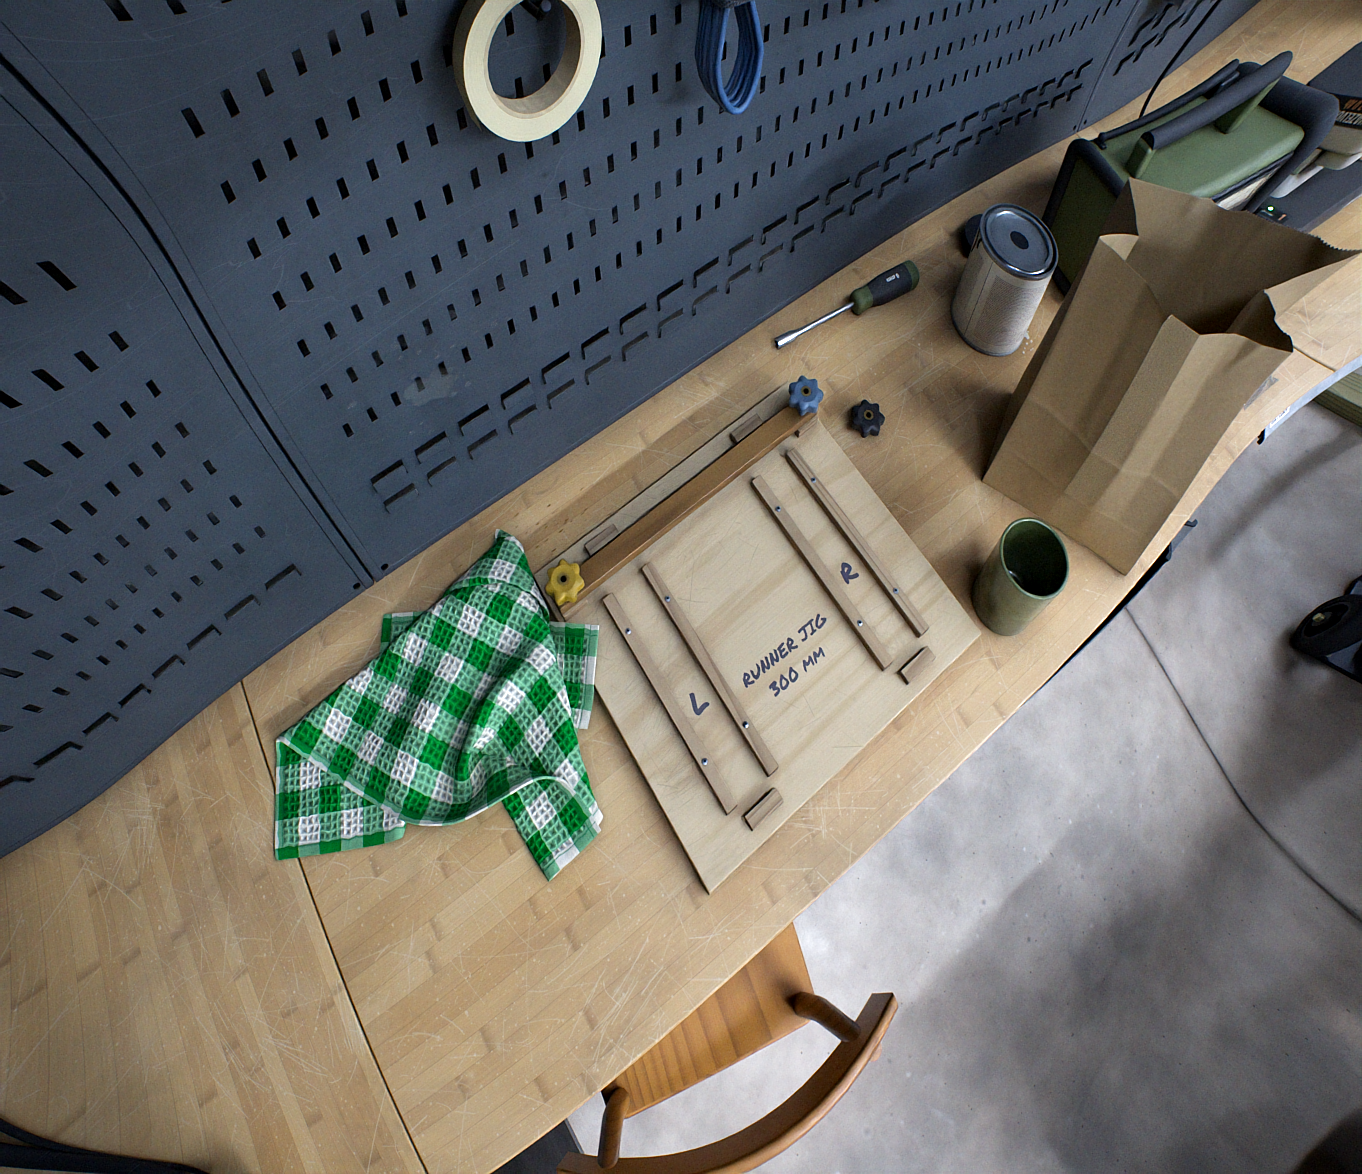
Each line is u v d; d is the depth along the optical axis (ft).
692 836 2.450
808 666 2.652
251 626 2.555
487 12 1.484
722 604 2.740
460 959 2.379
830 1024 3.109
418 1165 2.147
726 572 2.786
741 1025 3.761
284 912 2.423
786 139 2.556
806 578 2.774
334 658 2.745
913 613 2.684
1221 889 5.276
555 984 2.352
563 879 2.464
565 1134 4.442
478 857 2.491
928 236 3.459
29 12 1.200
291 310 1.847
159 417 1.763
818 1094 2.632
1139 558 2.857
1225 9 3.924
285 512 2.309
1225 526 6.445
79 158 1.301
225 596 2.372
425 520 2.773
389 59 1.547
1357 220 3.521
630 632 2.669
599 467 3.023
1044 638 2.743
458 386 2.416
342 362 2.069
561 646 2.708
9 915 2.408
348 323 1.994
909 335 3.246
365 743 2.607
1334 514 6.483
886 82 2.637
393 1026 2.303
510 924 2.416
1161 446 2.301
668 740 2.563
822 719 2.584
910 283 3.252
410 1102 2.219
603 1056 2.276
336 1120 2.186
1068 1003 5.058
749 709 2.599
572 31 1.677
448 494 2.753
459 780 2.525
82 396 1.570
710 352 3.177
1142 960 5.123
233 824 2.526
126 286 1.477
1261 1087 4.833
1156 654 6.004
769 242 2.908
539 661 2.608
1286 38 4.028
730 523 2.859
